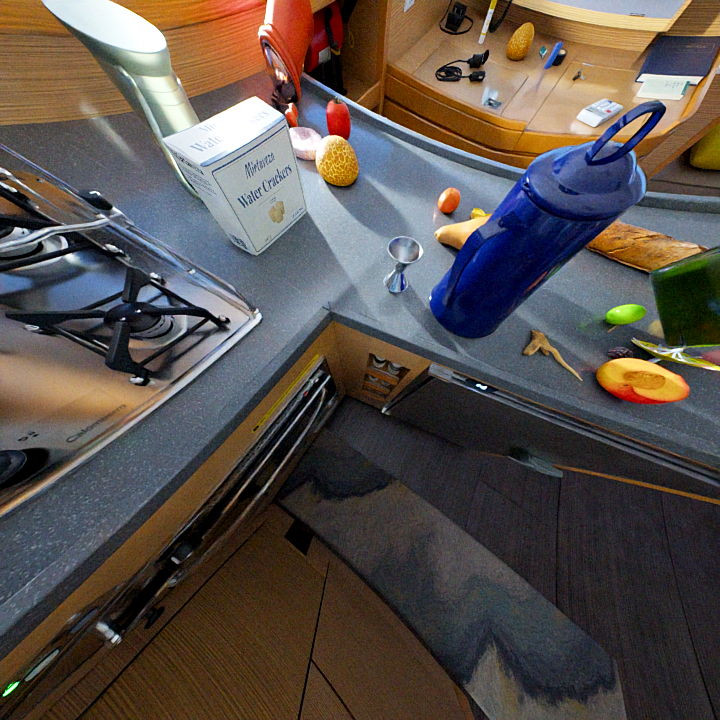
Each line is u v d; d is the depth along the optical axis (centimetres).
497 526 105.5
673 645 100.7
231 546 66.1
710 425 35.4
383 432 116.6
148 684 41.1
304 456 107.3
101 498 24.7
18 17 41.7
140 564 32.4
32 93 43.9
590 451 46.5
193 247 39.3
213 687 44.2
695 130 134.0
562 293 44.4
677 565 110.4
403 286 40.3
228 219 34.8
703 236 52.7
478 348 37.2
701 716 95.8
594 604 100.8
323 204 48.5
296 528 96.6
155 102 36.9
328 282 39.8
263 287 37.7
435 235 47.0
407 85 104.6
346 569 91.4
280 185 38.5
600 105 102.2
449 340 37.3
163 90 36.7
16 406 27.0
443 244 47.5
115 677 40.5
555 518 110.1
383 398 92.9
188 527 36.2
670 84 109.6
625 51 122.7
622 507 116.2
